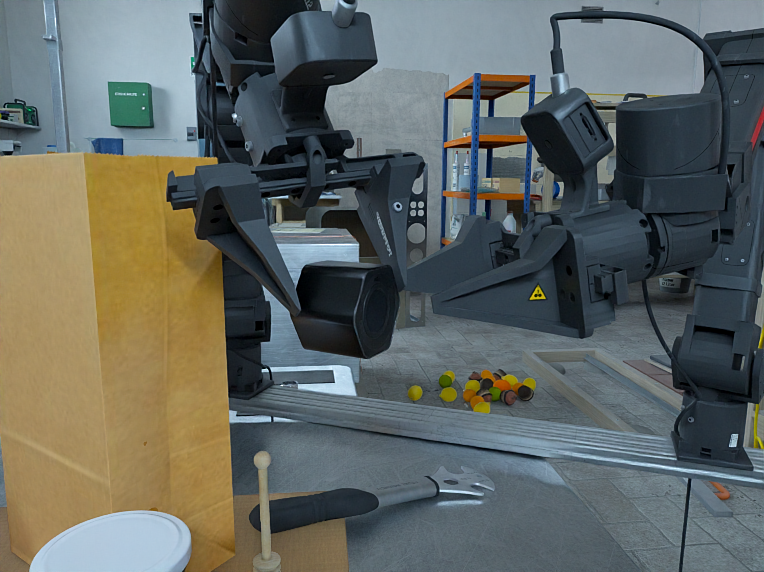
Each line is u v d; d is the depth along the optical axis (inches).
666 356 119.73
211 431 18.32
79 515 16.64
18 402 17.92
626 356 129.06
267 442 28.46
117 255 14.95
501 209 256.19
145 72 230.37
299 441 28.62
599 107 161.49
